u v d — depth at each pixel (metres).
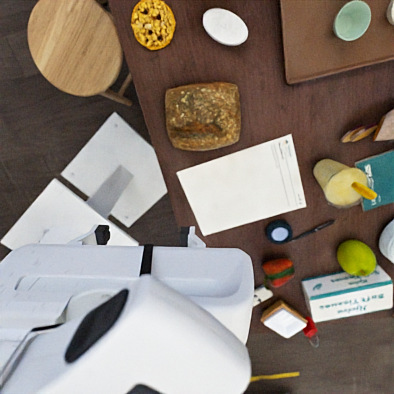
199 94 0.521
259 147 0.636
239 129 0.576
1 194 1.546
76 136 1.384
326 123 0.609
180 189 0.691
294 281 0.823
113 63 0.825
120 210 1.561
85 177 1.471
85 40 0.801
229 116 0.537
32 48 0.811
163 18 0.517
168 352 0.094
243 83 0.575
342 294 0.747
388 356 2.126
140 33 0.530
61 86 0.857
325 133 0.619
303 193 0.688
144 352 0.093
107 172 1.455
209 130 0.543
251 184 0.680
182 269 0.197
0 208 1.588
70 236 0.834
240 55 0.552
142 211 1.561
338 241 0.753
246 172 0.666
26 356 0.114
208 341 0.100
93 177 1.470
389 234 0.696
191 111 0.524
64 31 0.791
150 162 1.425
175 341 0.094
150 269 0.183
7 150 1.426
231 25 0.507
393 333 2.004
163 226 1.621
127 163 1.430
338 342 2.063
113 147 1.392
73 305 0.166
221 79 0.573
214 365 0.100
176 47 0.548
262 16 0.521
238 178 0.673
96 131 1.371
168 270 0.196
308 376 2.266
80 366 0.090
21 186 1.520
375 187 0.669
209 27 0.505
